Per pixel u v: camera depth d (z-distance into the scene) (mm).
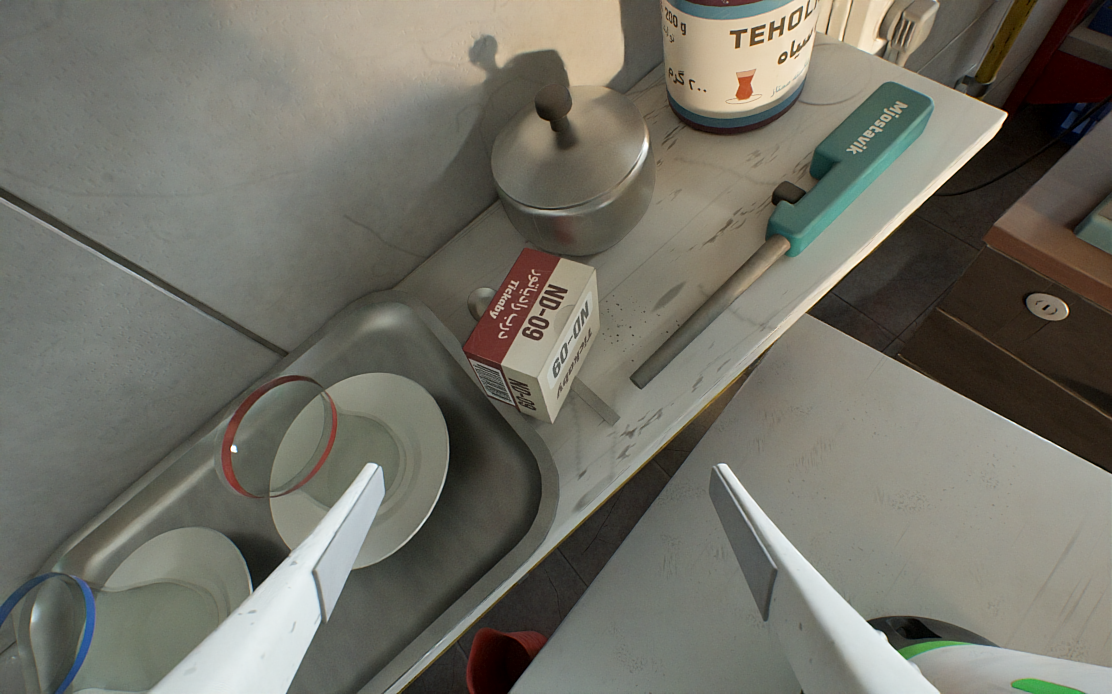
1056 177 476
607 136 272
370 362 337
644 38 361
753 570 117
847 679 84
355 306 340
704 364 286
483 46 290
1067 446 592
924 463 386
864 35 475
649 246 324
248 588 275
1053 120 1215
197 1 203
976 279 531
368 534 277
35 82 190
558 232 288
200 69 218
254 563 301
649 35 362
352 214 306
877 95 301
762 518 123
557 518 272
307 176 275
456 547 277
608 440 282
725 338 289
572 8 310
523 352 242
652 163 291
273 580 101
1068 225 456
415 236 346
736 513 128
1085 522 351
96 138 211
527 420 298
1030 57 1027
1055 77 1046
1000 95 1070
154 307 268
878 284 1204
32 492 291
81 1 184
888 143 287
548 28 309
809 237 287
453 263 355
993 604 345
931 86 321
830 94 336
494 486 285
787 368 437
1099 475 359
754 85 307
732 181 328
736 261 306
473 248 356
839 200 283
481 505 283
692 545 402
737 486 137
